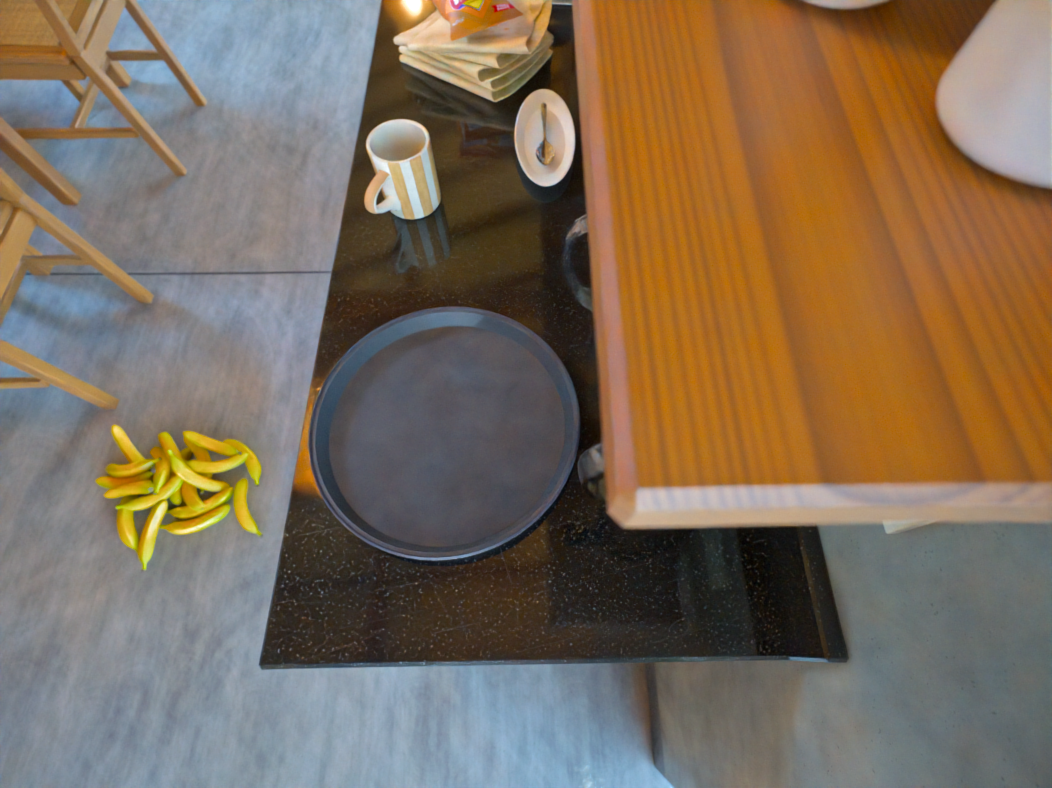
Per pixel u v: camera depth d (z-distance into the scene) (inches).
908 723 15.16
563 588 21.67
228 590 54.84
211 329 68.14
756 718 25.57
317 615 21.21
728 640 20.86
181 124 84.05
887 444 5.20
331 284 28.03
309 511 22.97
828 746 19.31
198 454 59.58
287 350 66.86
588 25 8.11
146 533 55.87
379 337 25.82
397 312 27.29
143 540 55.65
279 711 50.31
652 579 21.82
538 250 29.01
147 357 66.39
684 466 5.10
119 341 67.35
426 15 37.94
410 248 29.05
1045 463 5.12
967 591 12.99
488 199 30.57
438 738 49.40
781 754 23.03
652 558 22.18
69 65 64.16
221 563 55.97
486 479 23.43
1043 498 5.09
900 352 5.63
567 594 21.57
